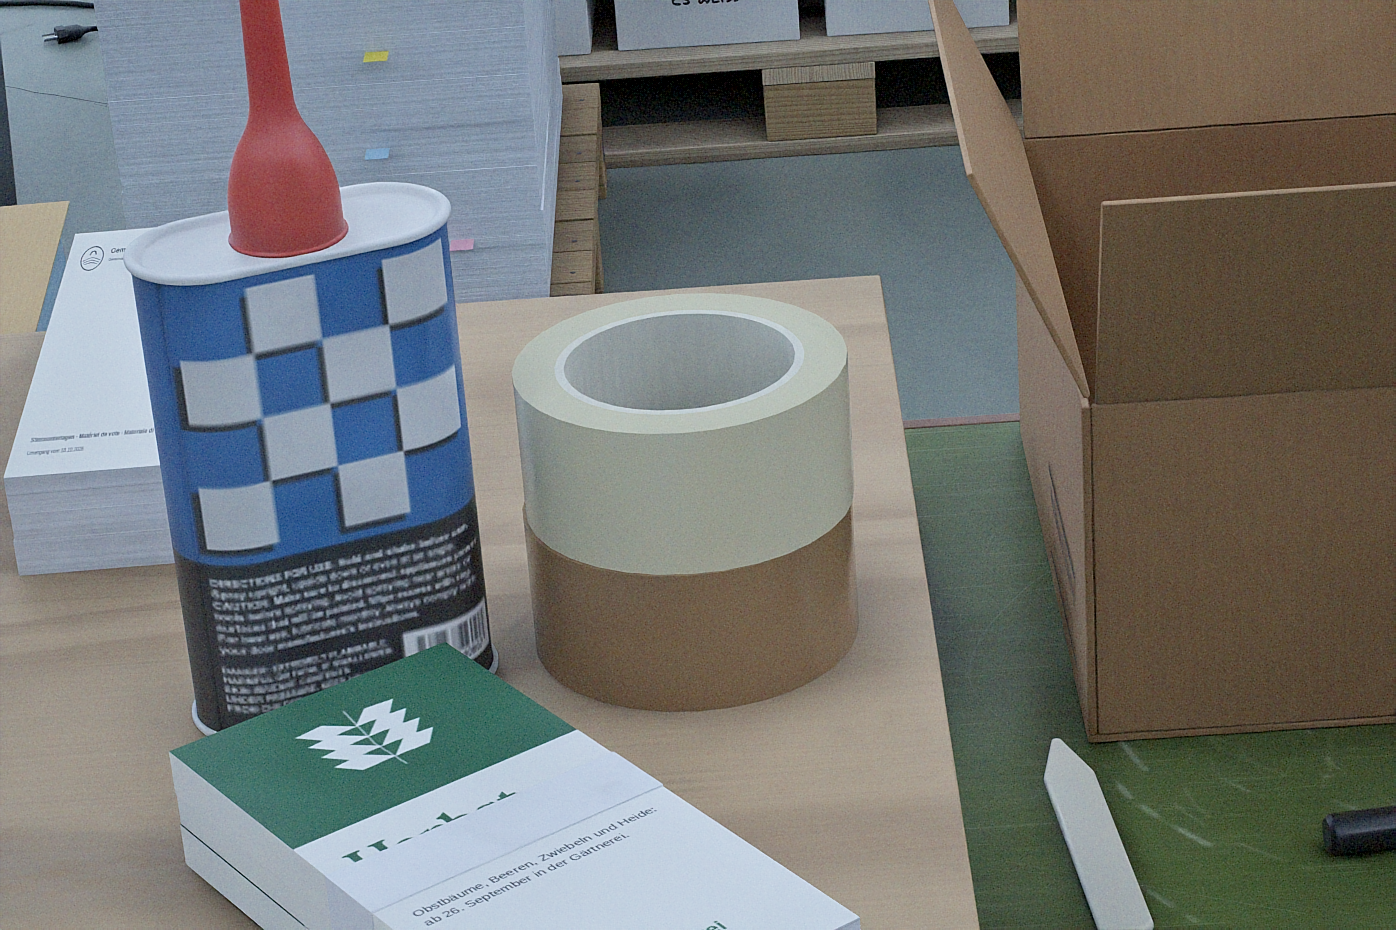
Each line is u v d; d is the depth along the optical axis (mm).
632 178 4527
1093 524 1465
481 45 3728
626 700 1148
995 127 1589
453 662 1099
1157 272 1388
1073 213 1732
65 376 1323
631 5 4511
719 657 1136
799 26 4577
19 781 1133
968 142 1434
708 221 4378
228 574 1114
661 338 1187
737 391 1192
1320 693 1501
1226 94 1710
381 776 1040
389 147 3779
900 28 4527
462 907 973
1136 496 1458
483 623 1163
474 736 1057
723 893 971
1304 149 1719
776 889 971
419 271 1095
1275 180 1726
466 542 1144
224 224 1111
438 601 1143
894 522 1255
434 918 969
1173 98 1711
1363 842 1411
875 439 1316
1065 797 1464
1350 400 1440
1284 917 1382
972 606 1628
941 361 3957
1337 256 1385
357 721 1070
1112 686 1498
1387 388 1438
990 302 4095
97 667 1198
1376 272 1392
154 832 1099
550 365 1154
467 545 1145
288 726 1070
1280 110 1711
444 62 3736
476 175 3793
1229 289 1396
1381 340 1420
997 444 1778
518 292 3854
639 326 1183
